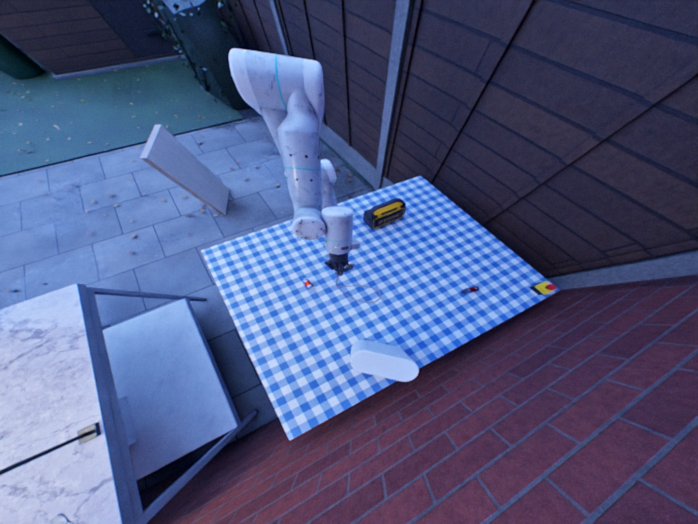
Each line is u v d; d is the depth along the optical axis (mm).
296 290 973
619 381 449
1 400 699
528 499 324
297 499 548
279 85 380
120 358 1246
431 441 529
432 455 486
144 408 1138
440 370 894
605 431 367
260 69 361
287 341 873
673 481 272
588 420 399
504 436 448
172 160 1465
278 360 840
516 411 498
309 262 1039
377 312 932
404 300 958
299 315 922
